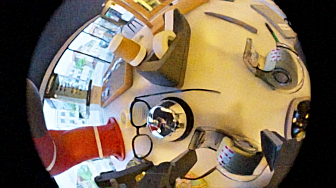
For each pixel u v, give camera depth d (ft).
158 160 0.476
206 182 0.268
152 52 0.413
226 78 0.332
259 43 0.199
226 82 0.331
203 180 0.278
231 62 0.319
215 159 0.293
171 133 0.328
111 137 0.730
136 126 0.452
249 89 0.259
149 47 0.706
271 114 0.165
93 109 4.085
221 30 0.346
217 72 0.361
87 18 3.943
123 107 0.803
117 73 1.005
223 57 0.345
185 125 0.360
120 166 0.816
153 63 0.337
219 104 0.340
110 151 0.653
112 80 1.095
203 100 0.387
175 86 0.406
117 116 0.877
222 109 0.329
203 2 0.394
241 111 0.274
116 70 1.060
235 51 0.304
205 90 0.292
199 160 0.337
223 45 0.344
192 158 0.230
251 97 0.250
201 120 0.378
